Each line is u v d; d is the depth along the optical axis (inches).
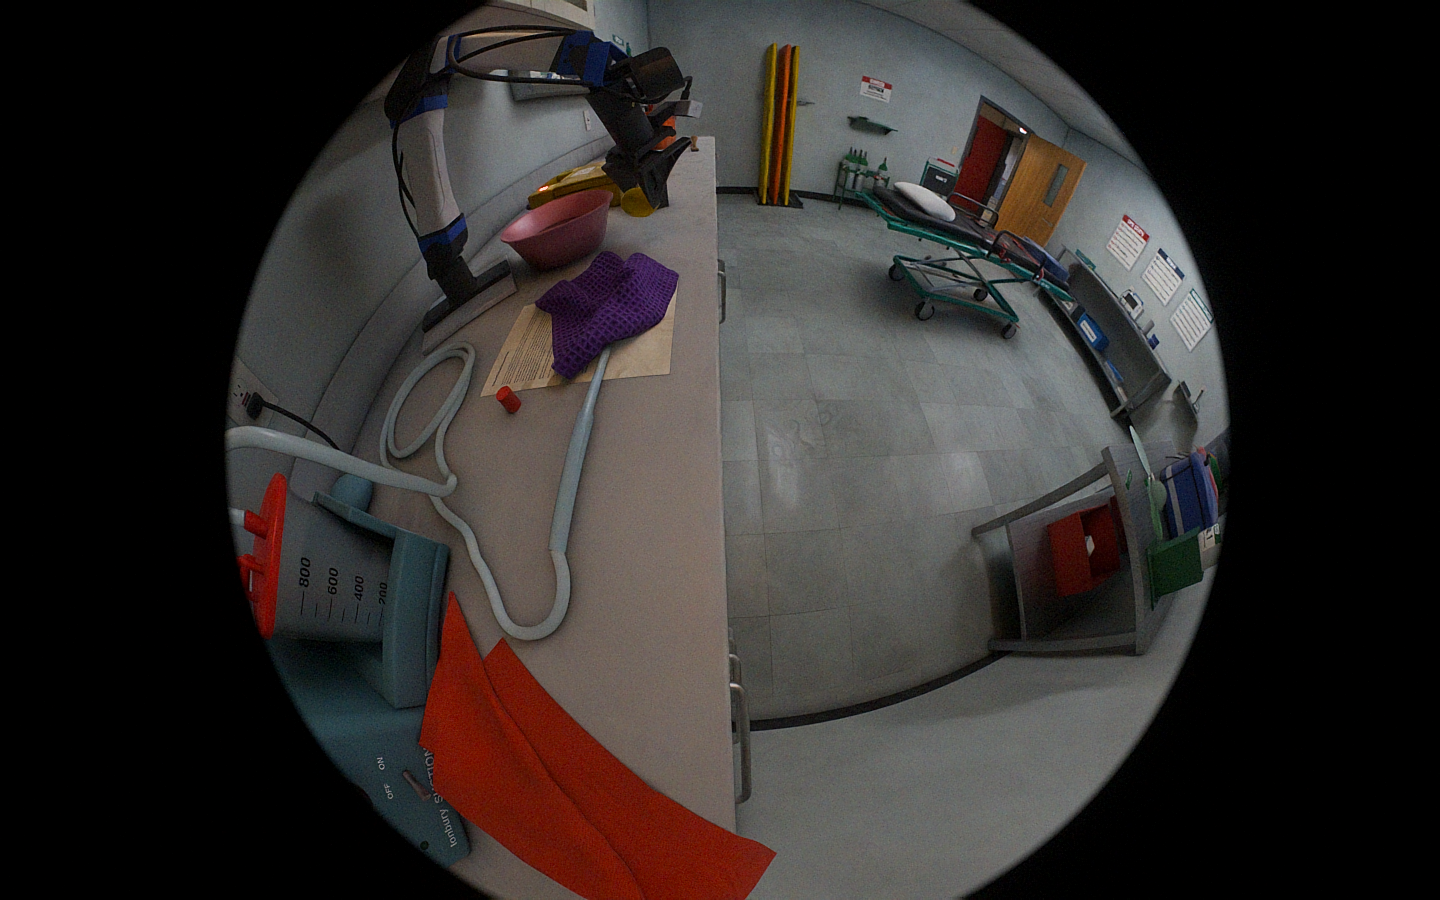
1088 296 66.96
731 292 70.16
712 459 9.65
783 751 21.80
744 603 39.06
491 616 6.97
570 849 2.76
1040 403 57.73
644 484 9.23
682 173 26.62
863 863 4.85
